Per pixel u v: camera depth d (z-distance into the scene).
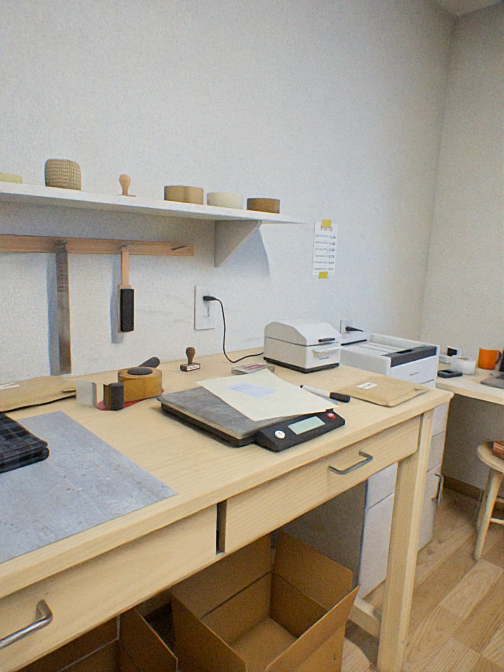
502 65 2.185
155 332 1.417
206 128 1.425
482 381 1.935
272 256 1.709
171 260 1.414
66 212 1.178
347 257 2.026
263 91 1.555
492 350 2.171
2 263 1.097
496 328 2.315
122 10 1.193
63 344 1.178
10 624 0.547
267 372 1.221
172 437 0.879
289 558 1.539
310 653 1.250
